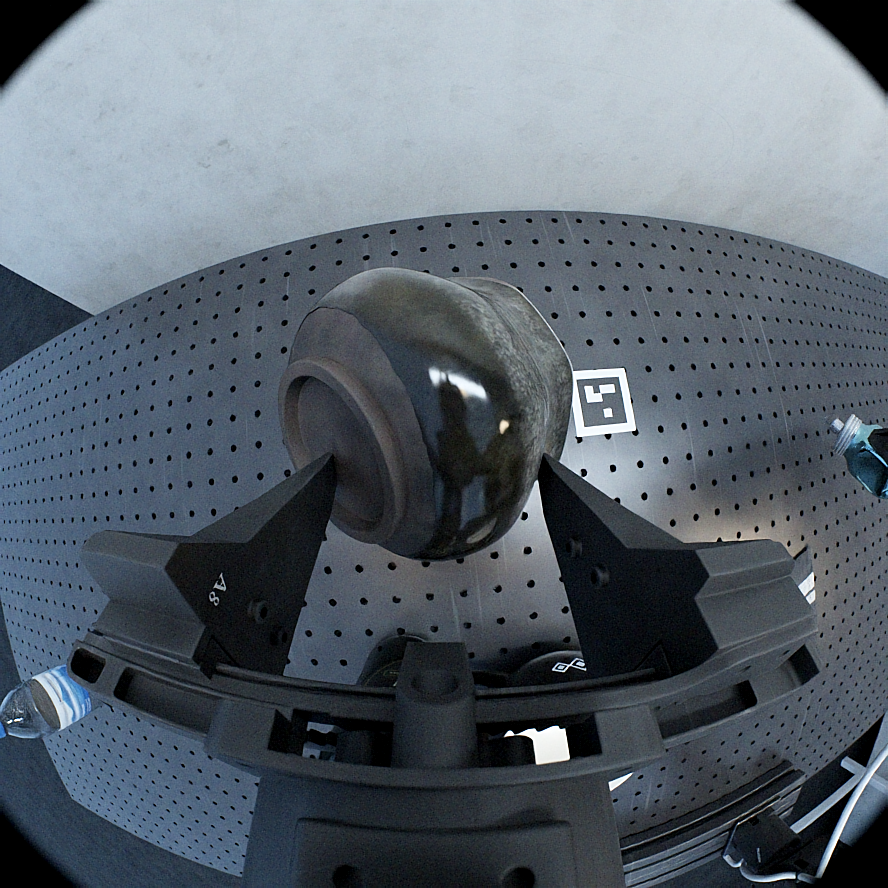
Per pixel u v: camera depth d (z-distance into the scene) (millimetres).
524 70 226
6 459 285
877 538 240
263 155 291
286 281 289
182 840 220
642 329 275
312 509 105
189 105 194
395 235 291
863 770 585
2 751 872
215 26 126
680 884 757
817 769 202
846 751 785
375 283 95
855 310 274
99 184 227
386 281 95
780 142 239
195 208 332
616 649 75
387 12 157
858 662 221
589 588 89
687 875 767
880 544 239
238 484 270
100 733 240
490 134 314
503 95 259
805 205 340
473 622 254
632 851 196
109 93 135
